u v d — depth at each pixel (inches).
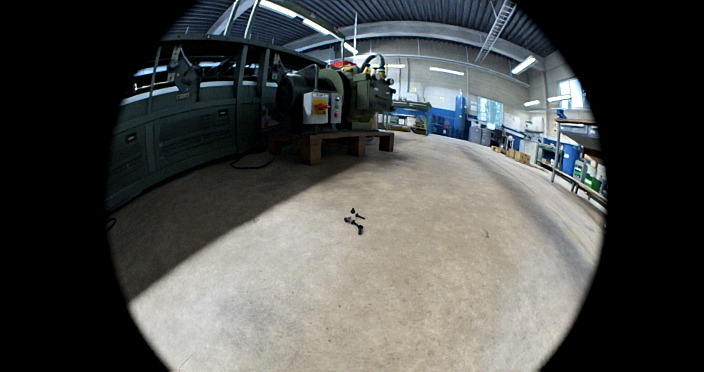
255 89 40.75
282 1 36.13
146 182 16.36
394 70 277.83
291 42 249.20
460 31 140.39
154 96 12.92
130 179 11.86
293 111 32.88
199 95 24.98
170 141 22.50
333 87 35.27
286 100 33.03
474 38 135.75
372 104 35.04
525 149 198.63
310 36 231.81
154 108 14.14
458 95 247.97
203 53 20.90
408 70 267.39
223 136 34.87
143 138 13.33
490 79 202.34
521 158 96.32
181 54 14.74
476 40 133.86
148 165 16.32
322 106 28.08
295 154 42.45
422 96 278.51
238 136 38.82
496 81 197.43
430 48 228.42
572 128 24.64
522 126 204.00
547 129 131.02
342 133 34.90
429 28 160.45
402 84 284.14
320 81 34.42
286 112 32.79
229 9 73.44
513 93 187.95
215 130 32.05
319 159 32.80
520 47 94.54
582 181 23.53
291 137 33.94
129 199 13.17
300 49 255.01
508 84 185.71
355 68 38.12
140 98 9.29
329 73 35.17
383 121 206.57
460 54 207.94
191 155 27.44
